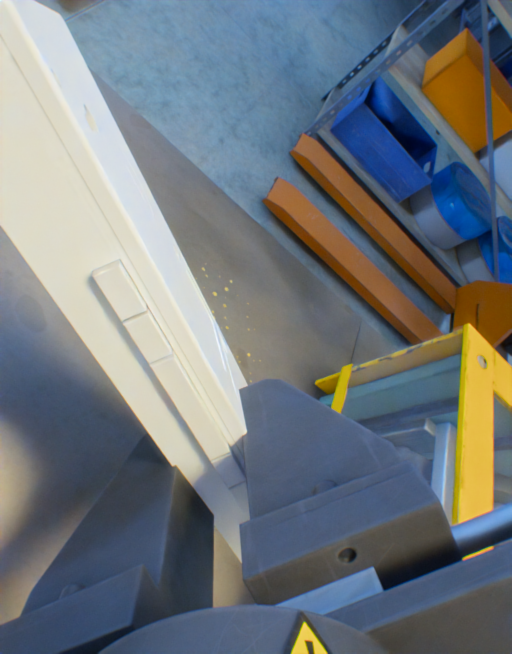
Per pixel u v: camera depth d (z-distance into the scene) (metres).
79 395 0.250
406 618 0.066
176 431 0.124
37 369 0.242
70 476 0.233
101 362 0.110
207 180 0.373
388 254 2.230
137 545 0.105
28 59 0.079
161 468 0.131
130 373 0.113
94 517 0.123
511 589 0.066
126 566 0.100
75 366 0.254
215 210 0.366
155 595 0.088
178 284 0.124
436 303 2.349
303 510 0.085
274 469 0.110
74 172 0.089
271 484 0.105
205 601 0.110
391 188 2.286
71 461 0.236
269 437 0.123
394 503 0.077
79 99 0.098
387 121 2.414
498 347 2.181
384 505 0.078
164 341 0.107
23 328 0.245
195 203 0.355
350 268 1.900
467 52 1.834
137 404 0.118
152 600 0.087
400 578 0.078
